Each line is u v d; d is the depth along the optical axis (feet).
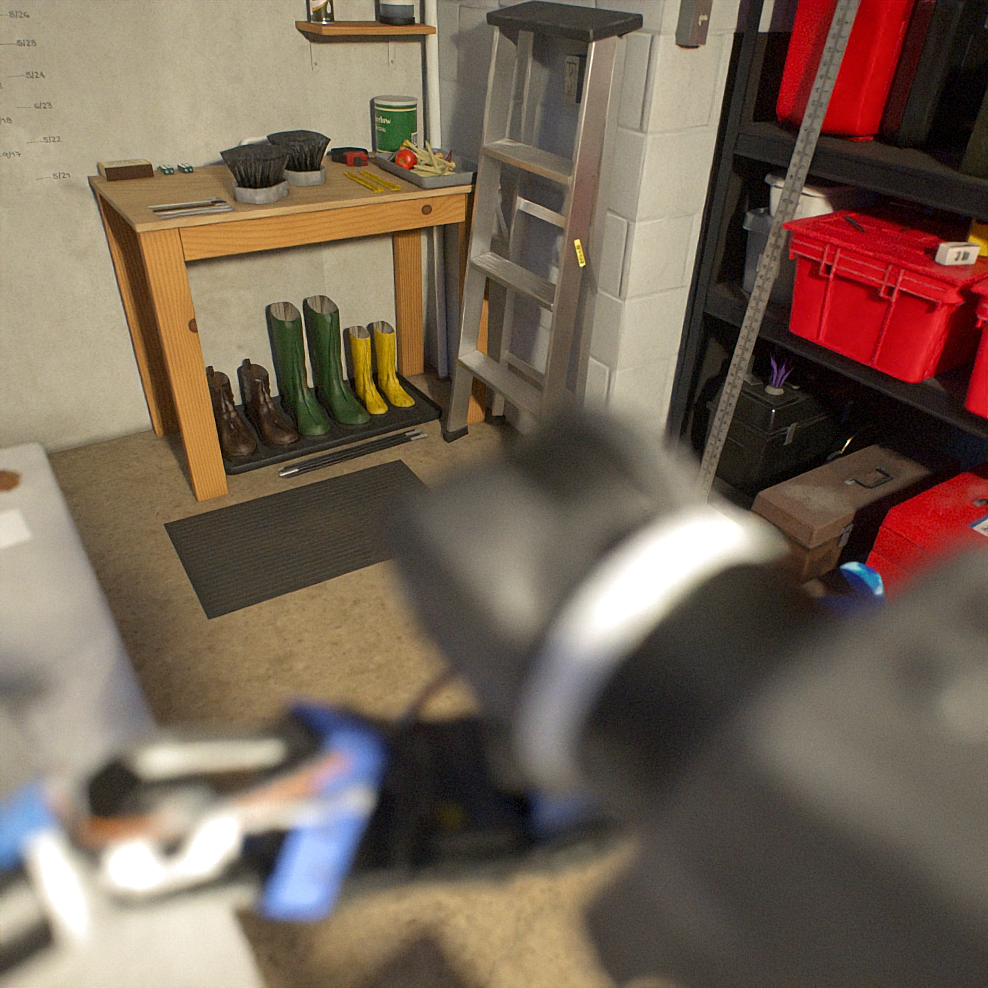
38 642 2.748
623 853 0.728
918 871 0.454
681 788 0.607
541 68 6.907
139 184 6.943
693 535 0.773
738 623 0.693
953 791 0.481
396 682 5.853
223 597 6.501
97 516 7.330
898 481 6.797
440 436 8.805
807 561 6.338
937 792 0.480
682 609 0.715
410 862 1.305
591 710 0.726
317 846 1.187
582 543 0.789
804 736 0.512
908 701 0.538
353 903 1.242
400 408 9.161
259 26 7.336
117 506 7.471
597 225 6.671
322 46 7.722
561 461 0.882
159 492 7.688
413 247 9.126
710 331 7.637
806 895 0.533
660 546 0.760
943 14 5.190
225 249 6.571
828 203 6.314
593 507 0.847
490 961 4.271
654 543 0.763
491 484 0.850
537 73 6.879
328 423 8.643
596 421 0.915
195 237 6.393
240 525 7.301
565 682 0.737
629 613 0.721
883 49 5.448
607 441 0.950
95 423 8.267
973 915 0.435
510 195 7.806
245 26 7.273
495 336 8.787
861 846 0.480
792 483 6.697
